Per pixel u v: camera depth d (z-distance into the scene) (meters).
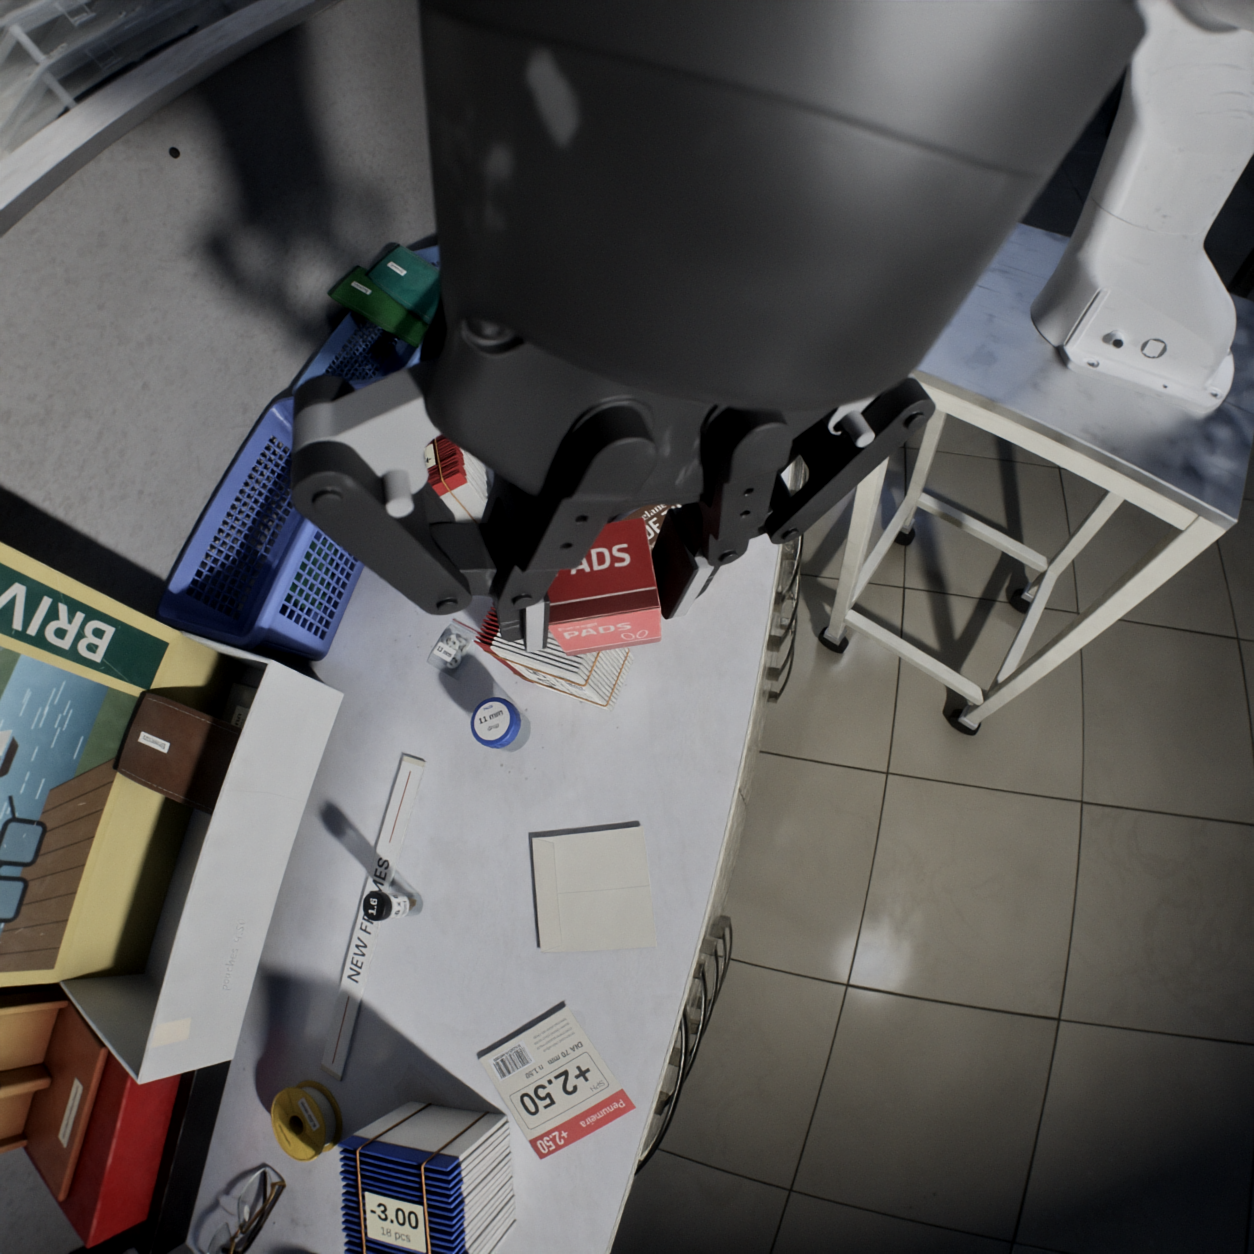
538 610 0.145
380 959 0.376
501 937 0.362
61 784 0.318
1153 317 0.340
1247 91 0.206
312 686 0.405
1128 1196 0.584
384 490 0.088
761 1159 0.812
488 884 0.382
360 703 0.481
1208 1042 0.646
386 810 0.429
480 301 0.055
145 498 0.467
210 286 0.476
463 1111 0.308
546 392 0.077
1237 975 0.672
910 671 1.143
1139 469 0.361
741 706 0.387
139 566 0.472
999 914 0.886
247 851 0.351
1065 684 1.019
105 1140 0.269
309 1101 0.317
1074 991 0.776
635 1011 0.318
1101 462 0.386
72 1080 0.289
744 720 0.382
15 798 0.284
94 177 0.332
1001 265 0.496
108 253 0.367
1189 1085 0.628
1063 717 0.994
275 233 0.529
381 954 0.378
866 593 1.246
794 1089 0.859
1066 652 0.615
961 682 0.916
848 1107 0.815
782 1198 0.766
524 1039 0.324
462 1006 0.346
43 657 0.302
